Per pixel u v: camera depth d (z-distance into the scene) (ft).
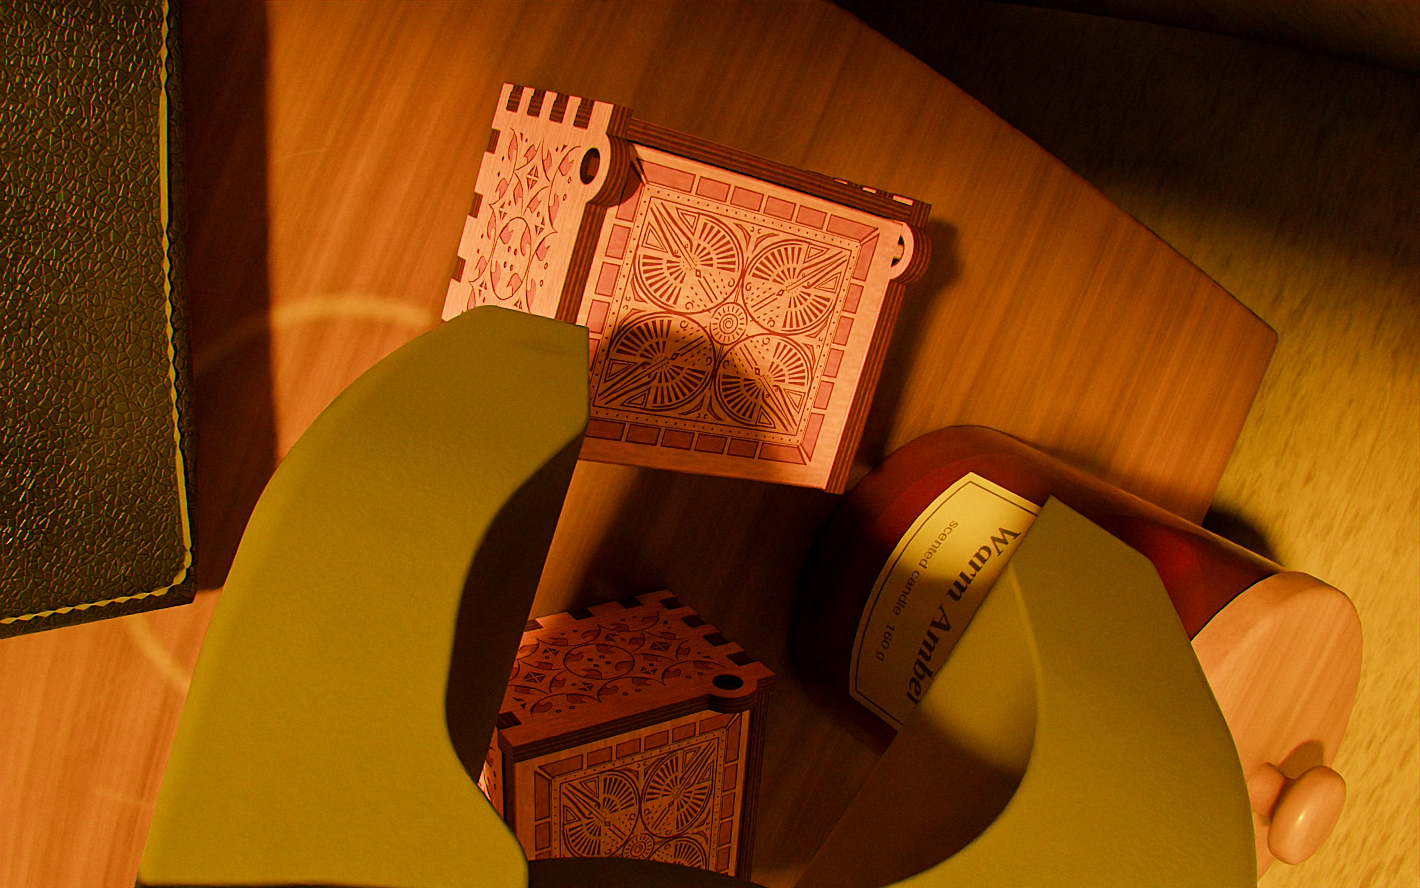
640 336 0.629
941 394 0.944
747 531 0.883
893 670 0.837
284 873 0.229
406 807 0.250
